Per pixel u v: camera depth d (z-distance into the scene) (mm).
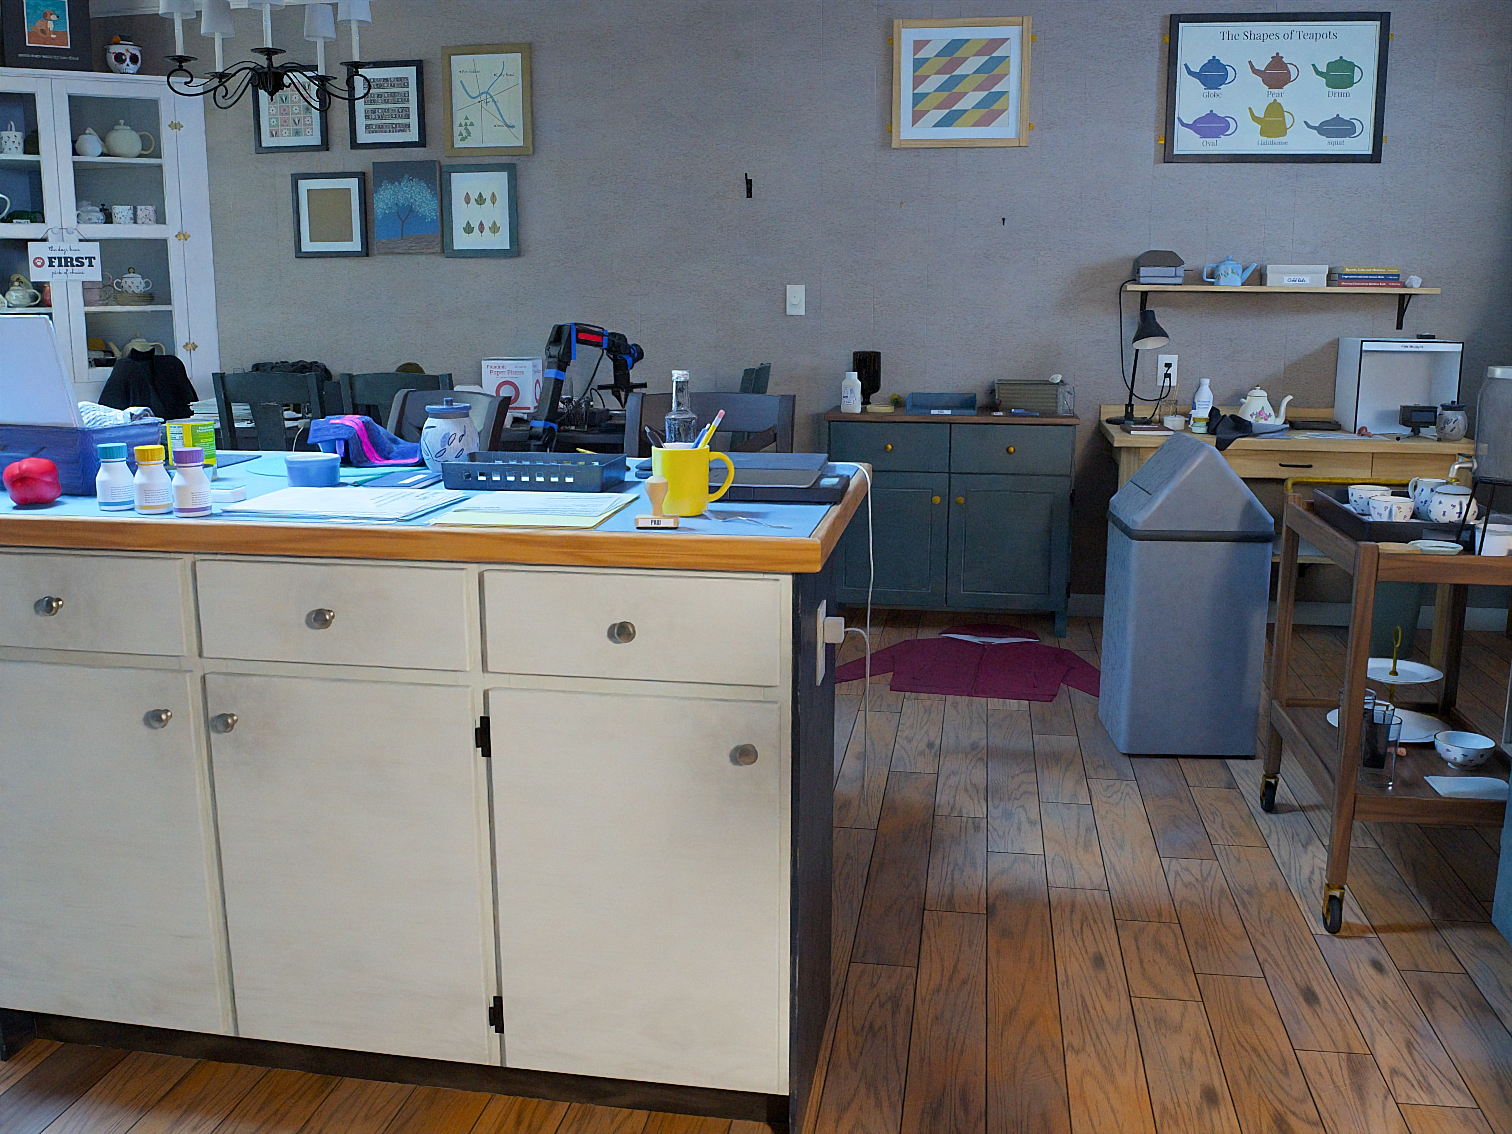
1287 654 3124
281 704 1909
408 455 2454
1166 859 2963
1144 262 4781
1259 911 2706
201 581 1893
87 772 1987
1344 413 4749
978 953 2544
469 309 5393
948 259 5048
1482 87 4625
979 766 3557
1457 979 2420
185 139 5395
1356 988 2395
